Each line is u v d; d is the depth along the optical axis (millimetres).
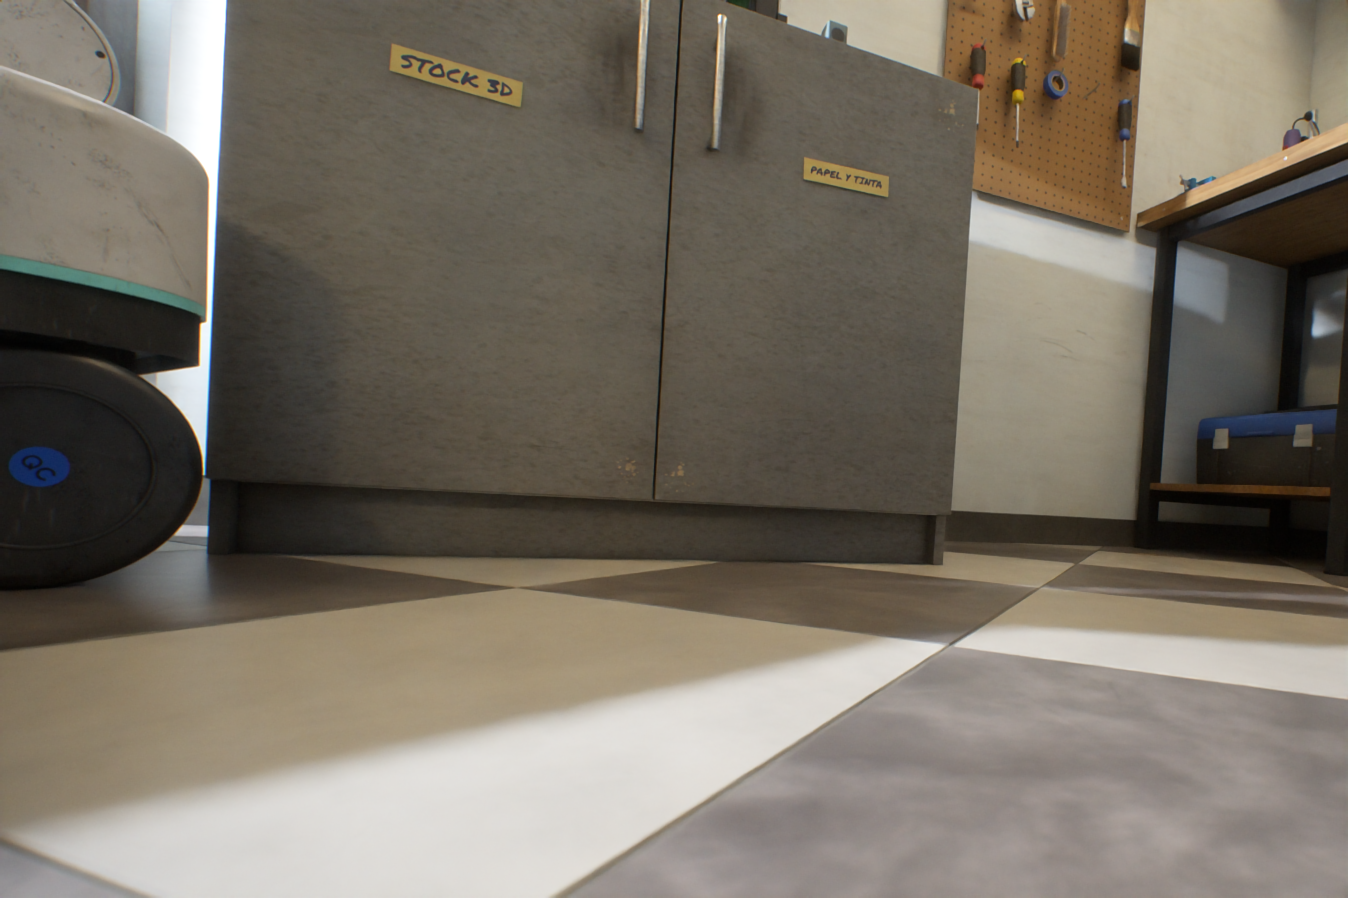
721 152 989
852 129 1068
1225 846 258
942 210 1137
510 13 876
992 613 736
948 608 750
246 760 278
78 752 275
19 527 550
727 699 393
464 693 375
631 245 946
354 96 815
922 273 1127
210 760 276
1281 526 2215
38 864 202
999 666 510
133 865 204
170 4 1148
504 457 895
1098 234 1952
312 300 808
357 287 825
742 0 1323
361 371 830
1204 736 382
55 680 354
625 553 1003
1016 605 802
